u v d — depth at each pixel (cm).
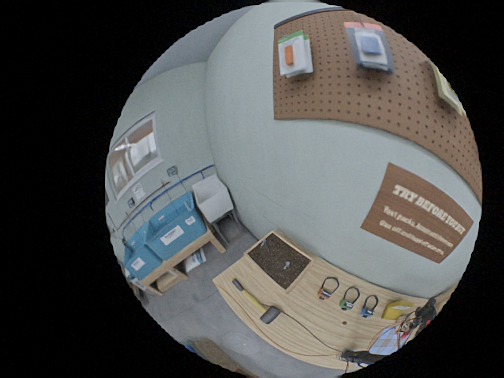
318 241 55.7
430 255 14.0
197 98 74.5
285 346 14.8
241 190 98.2
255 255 50.8
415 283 18.8
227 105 54.4
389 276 31.5
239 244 149.2
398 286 27.8
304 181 43.4
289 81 24.7
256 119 44.1
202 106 87.0
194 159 111.3
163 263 50.6
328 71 17.0
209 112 83.4
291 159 42.5
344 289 40.6
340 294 38.7
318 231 51.8
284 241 58.5
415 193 17.6
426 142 10.6
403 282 25.1
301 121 31.9
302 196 48.0
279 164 48.2
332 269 51.8
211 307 59.9
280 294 41.2
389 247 28.6
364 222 32.7
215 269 108.5
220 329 36.4
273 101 32.4
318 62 16.3
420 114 8.7
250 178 73.6
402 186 20.1
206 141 116.2
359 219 34.2
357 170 28.1
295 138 36.7
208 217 108.3
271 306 33.1
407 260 23.2
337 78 17.1
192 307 45.5
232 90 44.3
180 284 65.5
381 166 22.9
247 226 158.1
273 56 20.3
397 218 23.7
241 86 38.7
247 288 42.1
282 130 38.4
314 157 35.6
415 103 8.2
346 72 14.7
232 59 29.6
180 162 95.0
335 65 14.8
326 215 43.8
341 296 37.6
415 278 19.3
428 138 9.7
